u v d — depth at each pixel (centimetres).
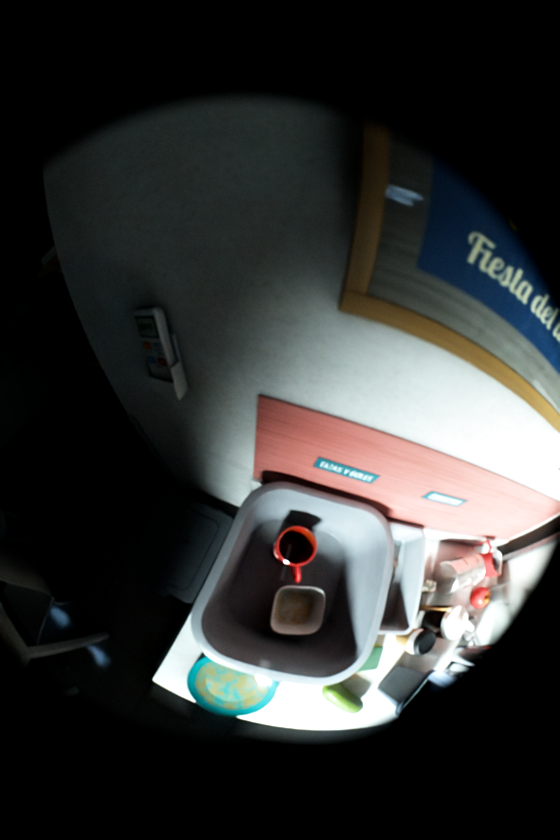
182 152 6.6
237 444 39.4
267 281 15.7
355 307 12.6
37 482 130.0
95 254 17.7
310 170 6.6
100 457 156.4
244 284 16.7
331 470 31.8
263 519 42.4
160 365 27.7
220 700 13.0
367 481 29.9
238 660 15.2
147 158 6.8
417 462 22.1
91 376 254.0
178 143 5.6
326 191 7.7
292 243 12.2
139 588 87.9
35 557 81.8
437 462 20.2
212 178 8.9
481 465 16.4
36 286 156.8
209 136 5.1
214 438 41.6
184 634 25.4
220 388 29.4
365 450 25.3
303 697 13.0
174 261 16.7
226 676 17.9
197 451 50.8
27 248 106.2
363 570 28.0
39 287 162.6
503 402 10.2
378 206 6.2
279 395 25.7
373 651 17.4
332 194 7.7
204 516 70.3
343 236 10.1
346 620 22.3
